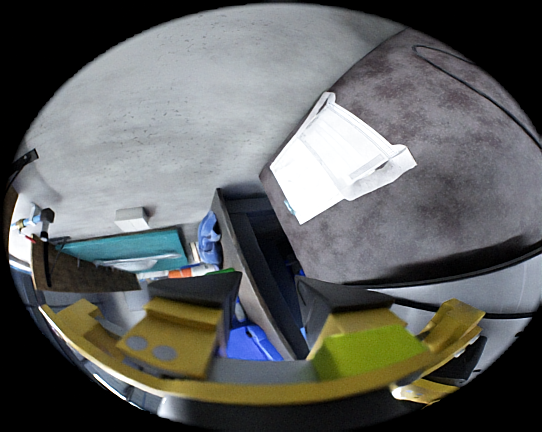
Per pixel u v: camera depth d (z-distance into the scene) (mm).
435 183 113
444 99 63
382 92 114
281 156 300
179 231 606
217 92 146
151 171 253
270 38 62
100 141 125
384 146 145
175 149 228
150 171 251
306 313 65
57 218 178
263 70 124
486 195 71
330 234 240
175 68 78
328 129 197
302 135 240
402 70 72
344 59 107
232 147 277
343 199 211
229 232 342
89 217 268
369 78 113
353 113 159
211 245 442
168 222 495
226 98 163
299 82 158
